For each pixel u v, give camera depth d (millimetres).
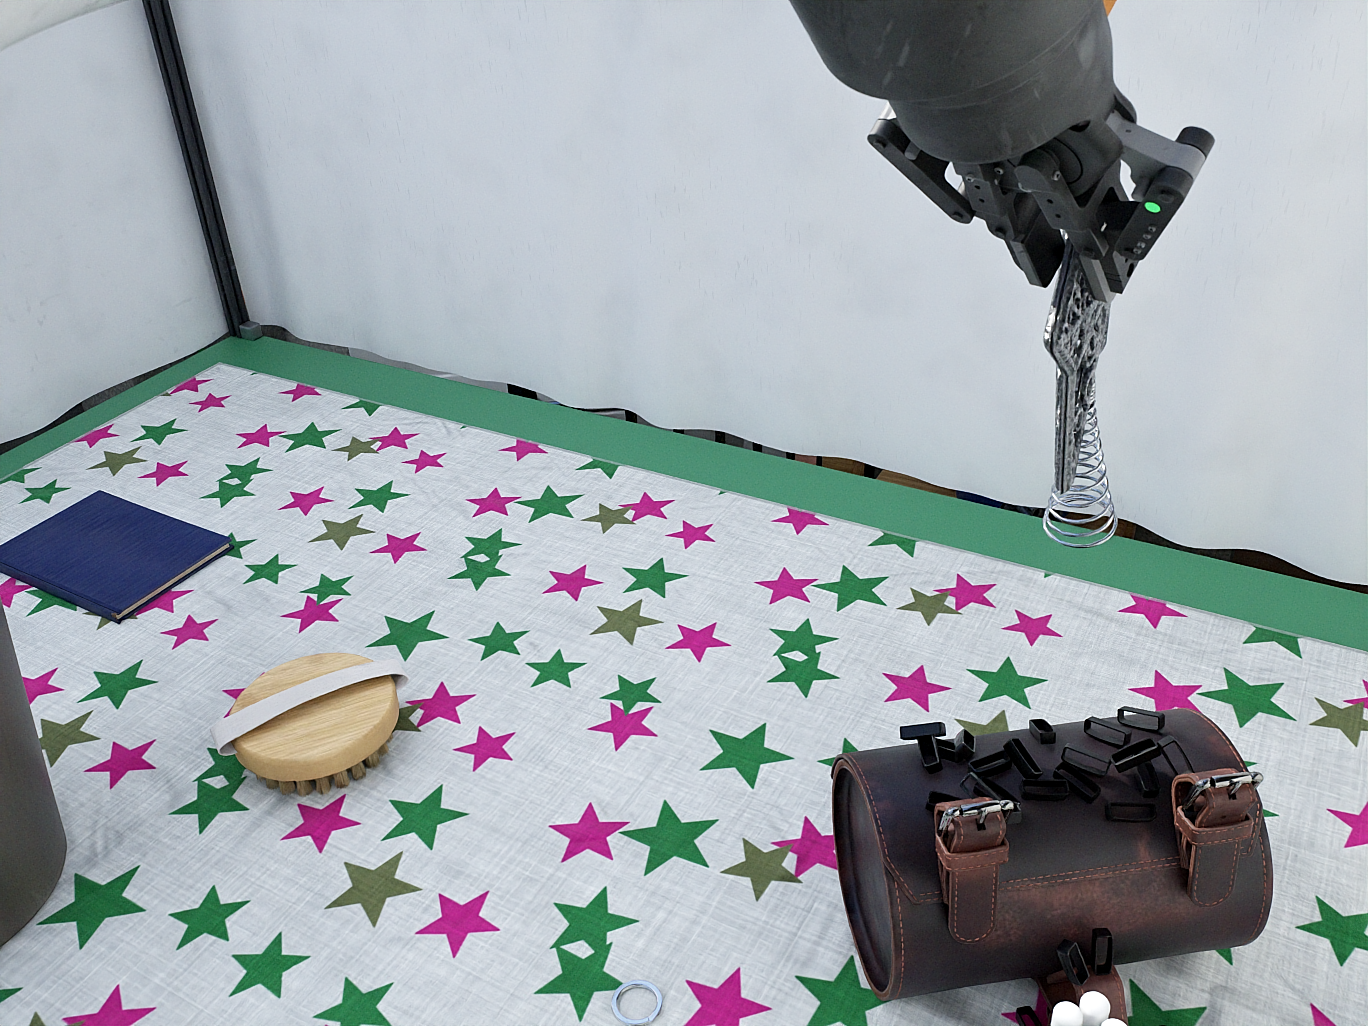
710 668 974
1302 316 955
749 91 1086
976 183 473
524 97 1202
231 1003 737
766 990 727
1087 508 1131
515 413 1353
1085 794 662
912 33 353
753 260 1168
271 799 877
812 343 1179
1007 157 415
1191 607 1010
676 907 780
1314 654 954
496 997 731
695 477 1221
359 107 1318
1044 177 439
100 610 1064
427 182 1319
